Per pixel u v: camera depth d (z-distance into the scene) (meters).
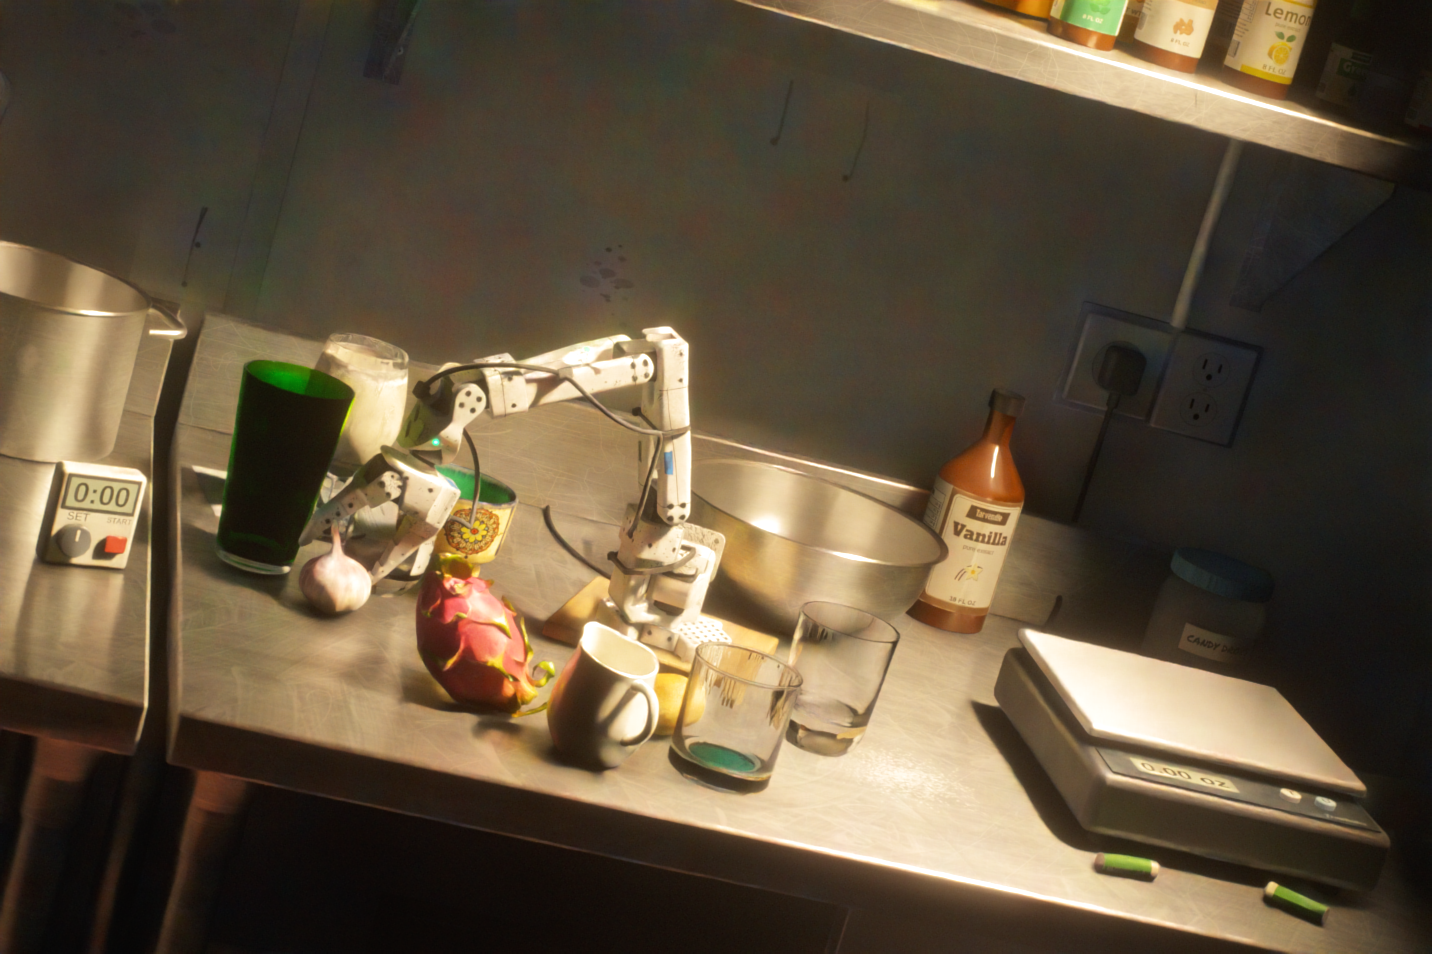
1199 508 3.039
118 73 2.764
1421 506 3.076
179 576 2.432
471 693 2.321
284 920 3.007
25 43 2.744
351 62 2.793
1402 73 2.951
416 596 2.549
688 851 2.251
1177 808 2.432
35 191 2.780
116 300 2.714
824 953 2.352
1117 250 2.954
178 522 2.559
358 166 2.819
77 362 2.583
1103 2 2.647
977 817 2.431
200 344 2.806
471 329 2.877
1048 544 2.988
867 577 2.679
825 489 2.885
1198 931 2.335
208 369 2.814
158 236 2.808
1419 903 2.543
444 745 2.246
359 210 2.830
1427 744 3.145
